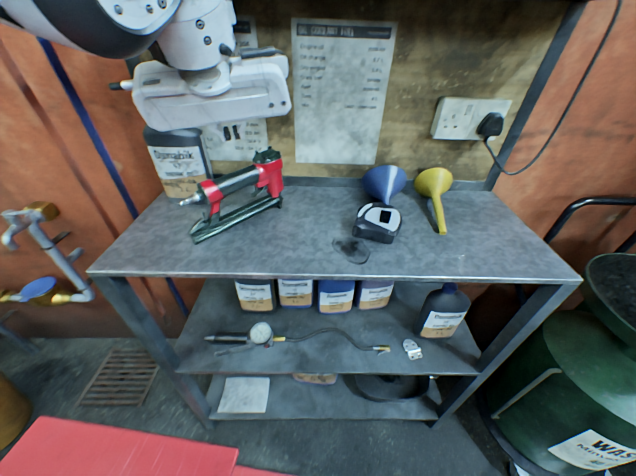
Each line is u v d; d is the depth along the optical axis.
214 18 0.259
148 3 0.188
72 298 0.966
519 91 0.589
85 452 0.401
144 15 0.189
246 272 0.473
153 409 1.063
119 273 0.467
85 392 1.101
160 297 1.094
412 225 0.603
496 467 0.960
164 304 1.124
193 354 0.748
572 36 0.556
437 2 0.494
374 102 0.599
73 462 0.392
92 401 1.077
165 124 0.367
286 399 0.999
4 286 1.041
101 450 0.403
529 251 0.545
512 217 0.643
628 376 0.654
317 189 0.721
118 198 0.794
